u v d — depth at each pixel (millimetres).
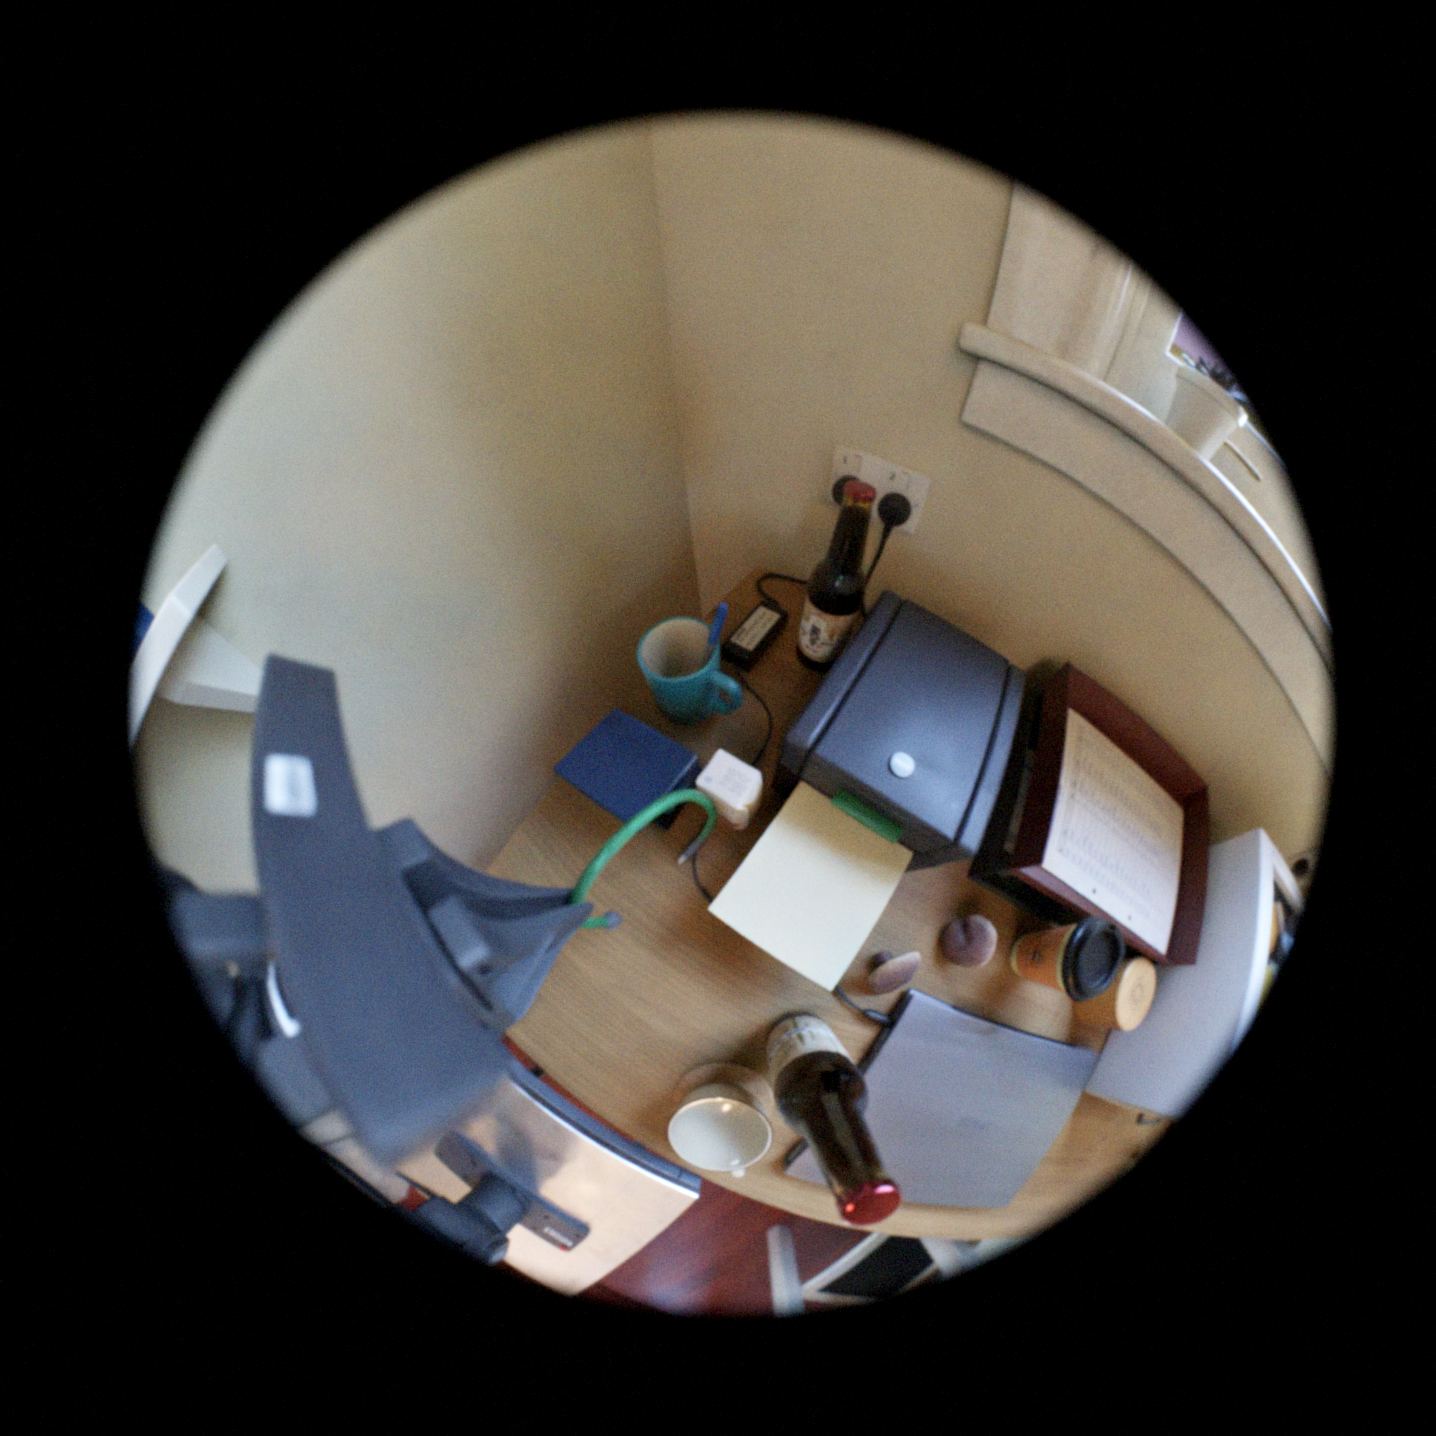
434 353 135
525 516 321
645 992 275
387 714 278
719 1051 246
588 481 363
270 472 80
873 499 245
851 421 300
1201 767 233
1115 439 136
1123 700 300
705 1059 242
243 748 128
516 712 460
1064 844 251
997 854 281
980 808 220
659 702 376
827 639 376
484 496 267
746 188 103
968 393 201
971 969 266
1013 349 134
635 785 309
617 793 301
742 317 246
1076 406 142
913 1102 188
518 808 555
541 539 357
